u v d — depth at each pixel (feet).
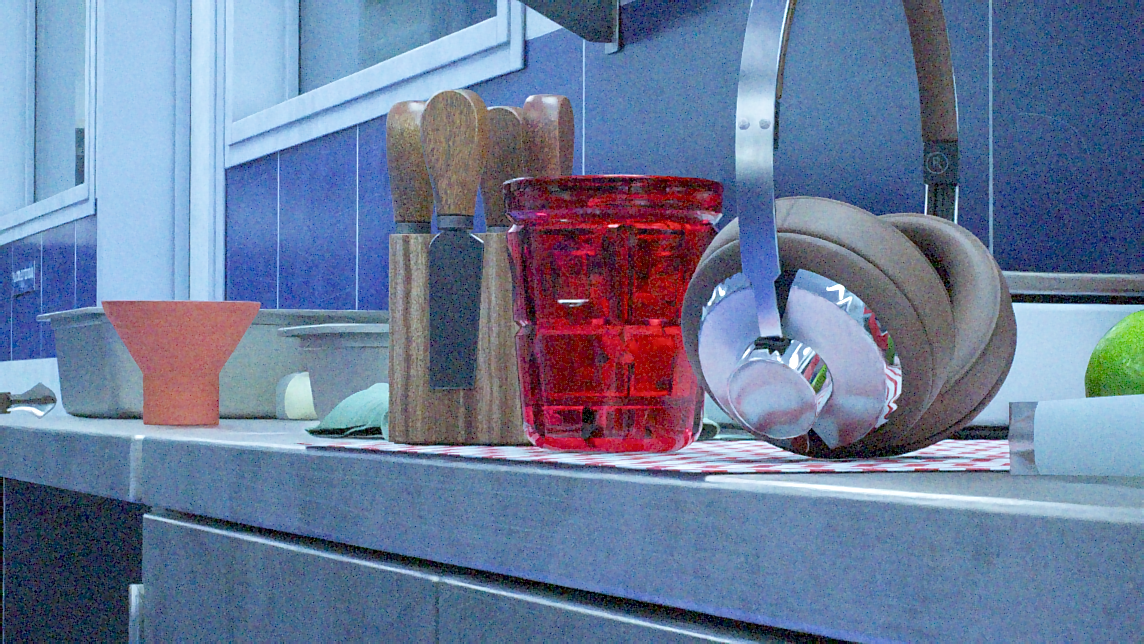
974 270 3.064
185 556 4.698
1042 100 6.666
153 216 18.327
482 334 3.745
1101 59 6.411
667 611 2.782
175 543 4.776
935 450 3.537
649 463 2.828
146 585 5.011
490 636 3.145
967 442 4.150
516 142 3.920
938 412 3.010
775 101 2.793
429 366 3.760
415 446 3.719
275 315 8.210
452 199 3.731
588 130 9.639
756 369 2.829
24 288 21.458
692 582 2.584
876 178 7.510
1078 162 6.504
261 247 14.170
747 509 2.465
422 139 3.745
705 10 8.656
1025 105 6.744
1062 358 4.478
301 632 3.952
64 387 8.783
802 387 2.817
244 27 14.711
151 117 18.337
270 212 13.997
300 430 5.667
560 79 9.918
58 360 8.848
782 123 8.097
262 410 8.229
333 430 4.779
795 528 2.369
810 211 2.866
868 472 2.678
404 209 3.864
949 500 2.111
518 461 3.097
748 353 2.844
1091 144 6.449
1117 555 1.876
